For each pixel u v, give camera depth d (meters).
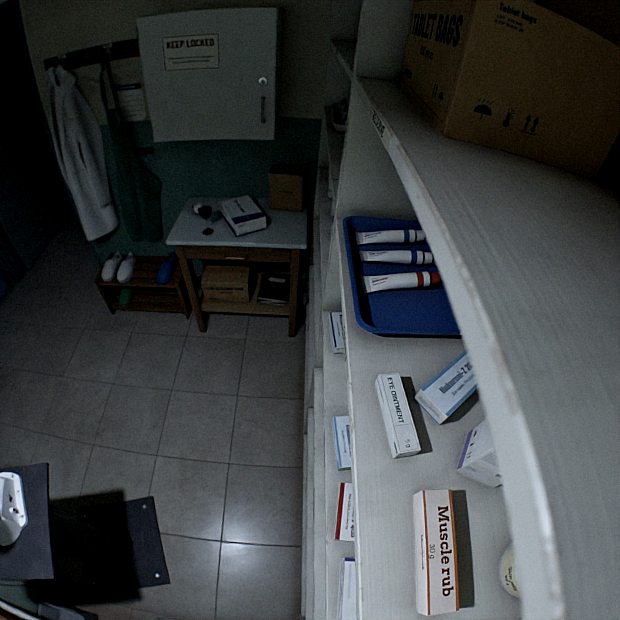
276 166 1.646
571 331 0.118
